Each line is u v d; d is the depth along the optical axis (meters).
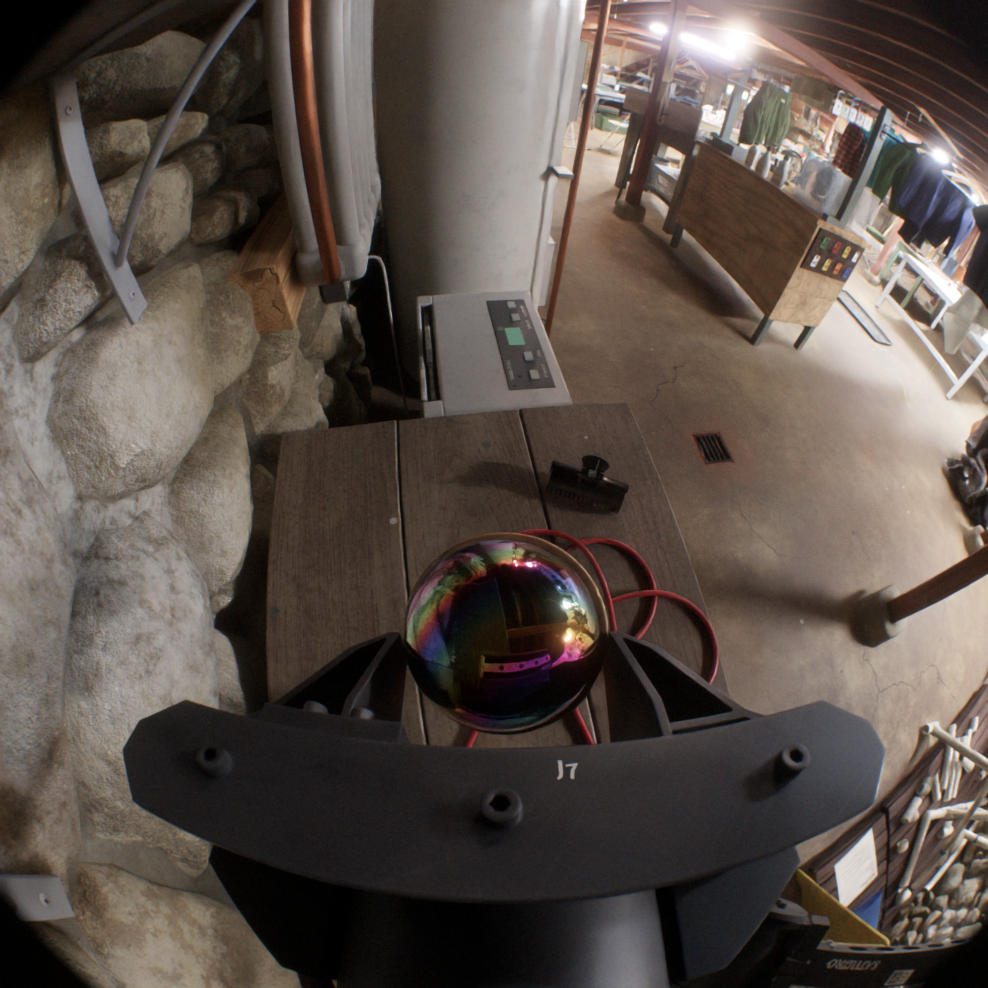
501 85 0.585
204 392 0.314
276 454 0.605
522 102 0.635
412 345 1.323
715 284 2.270
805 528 1.385
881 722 0.971
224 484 0.358
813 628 1.176
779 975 0.074
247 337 0.411
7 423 0.108
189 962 0.071
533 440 0.500
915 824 0.630
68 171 0.077
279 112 0.260
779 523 1.387
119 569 0.209
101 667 0.162
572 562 0.120
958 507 1.565
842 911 0.388
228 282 0.377
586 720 0.345
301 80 0.212
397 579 0.402
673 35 1.302
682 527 1.348
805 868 0.713
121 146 0.130
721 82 5.406
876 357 2.221
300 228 0.396
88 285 0.147
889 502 1.505
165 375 0.246
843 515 1.435
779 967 0.080
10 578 0.092
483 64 0.534
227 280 0.376
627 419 0.530
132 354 0.208
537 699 0.081
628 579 0.419
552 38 0.503
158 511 0.308
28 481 0.125
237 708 0.322
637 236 2.501
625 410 0.538
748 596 1.232
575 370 1.686
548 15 0.442
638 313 1.960
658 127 1.994
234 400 0.497
